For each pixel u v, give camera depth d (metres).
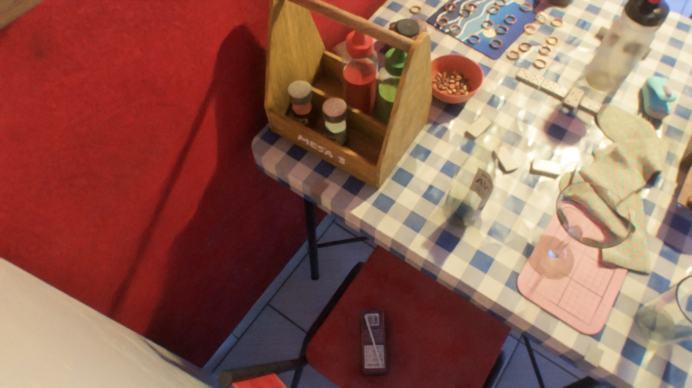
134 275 0.783
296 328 1.394
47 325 0.368
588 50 0.935
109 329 0.592
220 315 1.182
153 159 0.678
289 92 0.763
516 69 0.911
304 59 0.809
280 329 1.394
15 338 0.279
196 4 0.596
